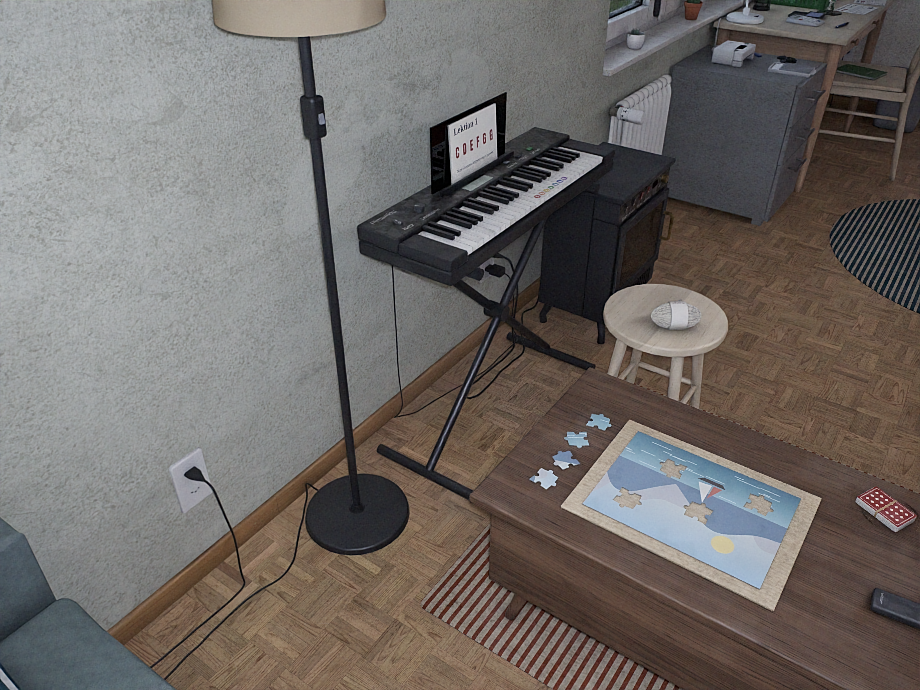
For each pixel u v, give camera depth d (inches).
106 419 60.34
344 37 67.80
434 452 85.99
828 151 167.94
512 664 68.04
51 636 50.44
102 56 50.43
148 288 59.50
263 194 66.07
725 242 133.26
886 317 113.80
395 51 73.95
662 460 64.09
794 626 51.53
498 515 60.42
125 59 51.80
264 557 77.73
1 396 52.50
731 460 64.53
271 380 74.98
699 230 137.01
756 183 134.79
